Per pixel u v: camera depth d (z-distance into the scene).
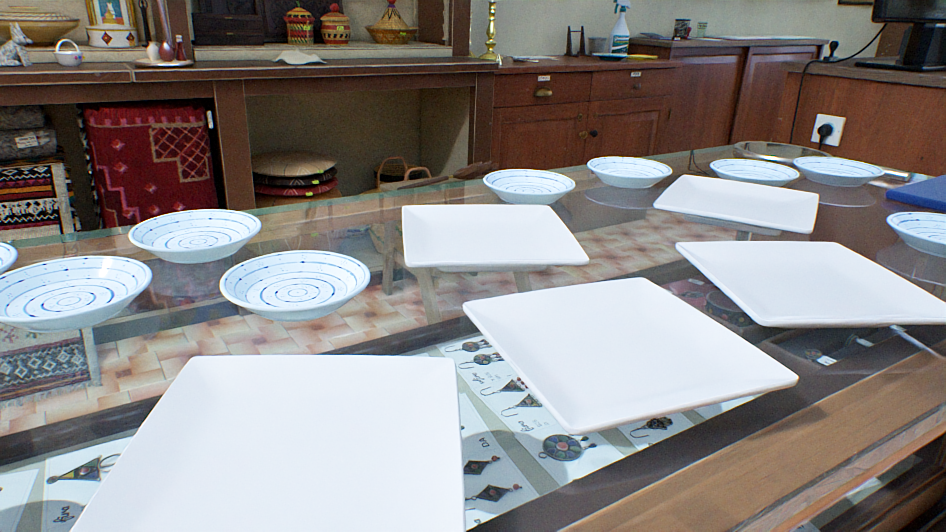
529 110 2.752
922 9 1.723
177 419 0.313
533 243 0.570
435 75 2.373
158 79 1.865
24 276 0.460
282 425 0.320
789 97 2.009
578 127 2.933
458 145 2.723
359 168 2.880
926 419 0.364
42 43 1.927
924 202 0.748
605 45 3.413
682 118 3.554
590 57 3.173
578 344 0.406
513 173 0.776
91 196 2.237
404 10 2.741
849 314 0.456
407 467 0.292
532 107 2.755
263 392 0.343
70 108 2.225
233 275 0.469
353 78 2.210
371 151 2.883
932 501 0.568
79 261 0.483
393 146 2.933
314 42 2.486
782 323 0.424
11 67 1.764
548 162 2.910
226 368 0.354
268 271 0.494
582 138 2.969
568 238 0.561
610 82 2.944
